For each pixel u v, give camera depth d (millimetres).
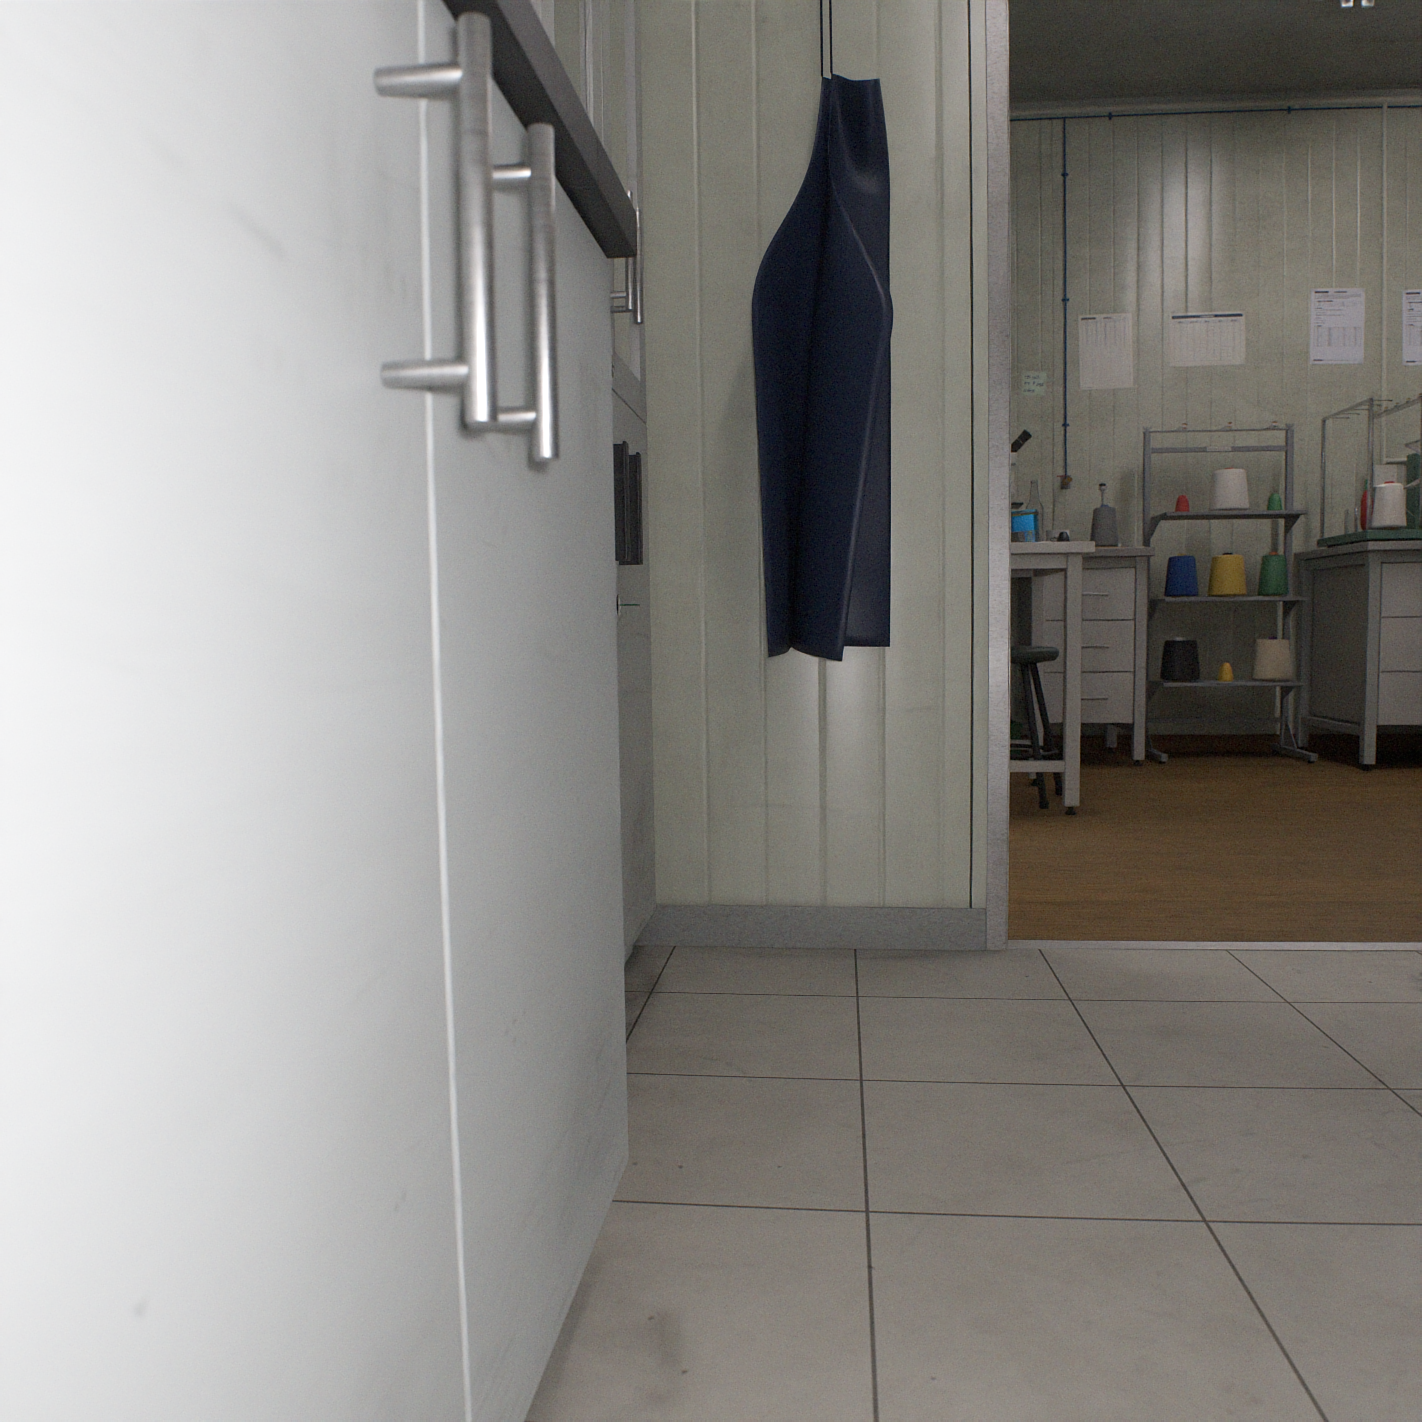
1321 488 4196
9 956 226
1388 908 2016
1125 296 4415
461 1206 500
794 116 1744
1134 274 4405
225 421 310
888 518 1779
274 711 338
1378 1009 1493
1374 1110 1182
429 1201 461
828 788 1826
